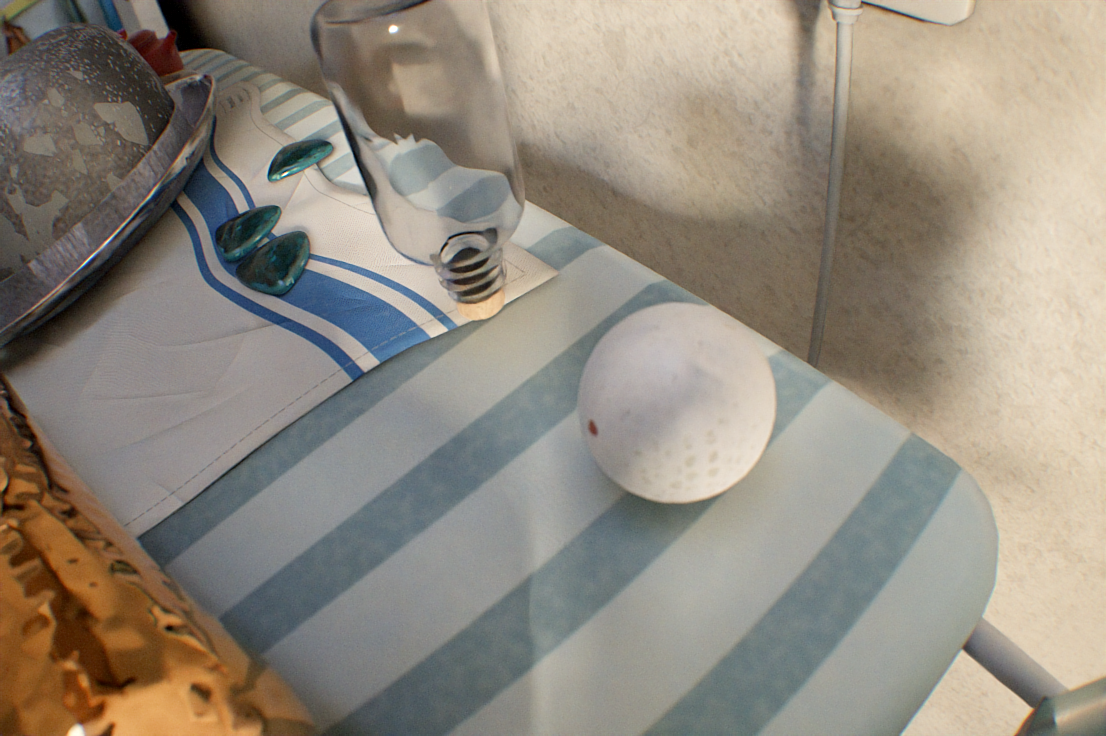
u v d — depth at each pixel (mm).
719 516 142
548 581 139
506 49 395
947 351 262
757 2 233
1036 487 250
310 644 136
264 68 902
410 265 221
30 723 57
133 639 78
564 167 433
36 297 245
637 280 198
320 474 169
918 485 135
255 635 139
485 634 133
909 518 130
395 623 137
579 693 120
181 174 278
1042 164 173
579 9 319
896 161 229
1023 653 113
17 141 214
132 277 260
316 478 168
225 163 319
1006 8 150
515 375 181
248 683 85
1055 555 256
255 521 162
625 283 198
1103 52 129
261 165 303
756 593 128
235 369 203
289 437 180
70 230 244
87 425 200
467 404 177
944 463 139
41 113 222
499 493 157
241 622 141
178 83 393
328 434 178
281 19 701
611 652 125
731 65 268
